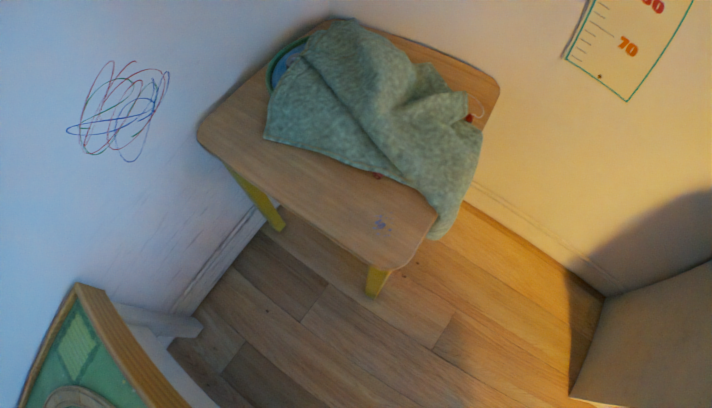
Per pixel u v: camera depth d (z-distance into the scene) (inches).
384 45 16.89
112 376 12.79
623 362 17.28
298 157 16.92
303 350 29.78
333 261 34.01
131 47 12.36
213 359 29.72
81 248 15.41
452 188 14.62
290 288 33.00
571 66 14.27
